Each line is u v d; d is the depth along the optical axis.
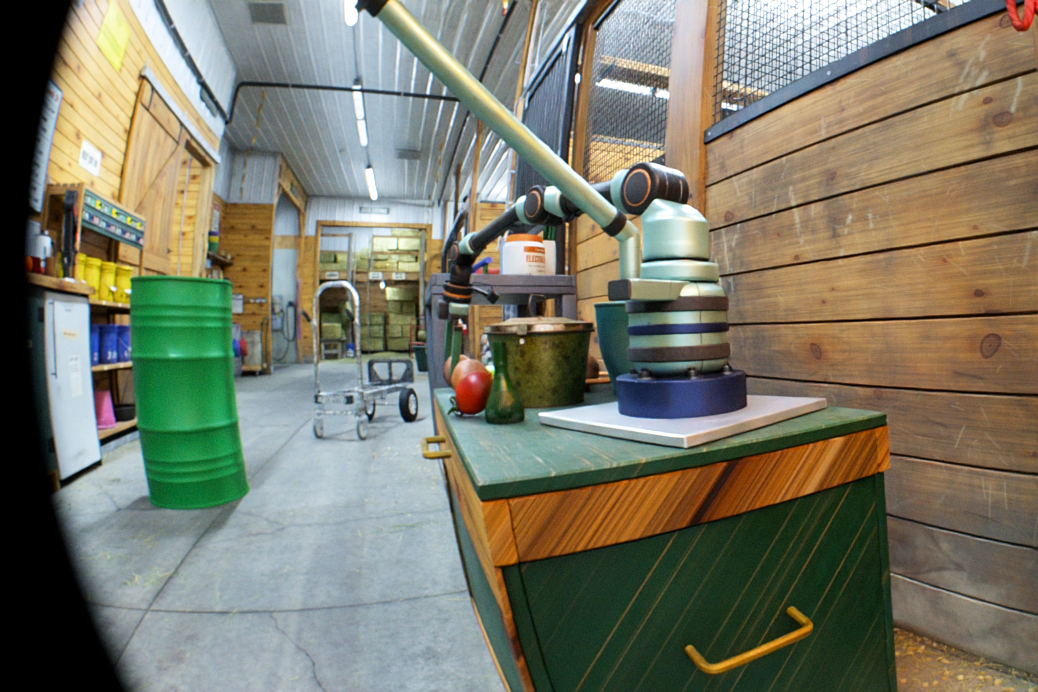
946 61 1.027
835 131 1.227
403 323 12.820
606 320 0.920
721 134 1.541
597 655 0.429
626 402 0.650
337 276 10.648
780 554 0.609
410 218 9.800
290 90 3.943
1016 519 0.922
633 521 0.477
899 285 1.101
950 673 0.915
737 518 0.573
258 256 5.123
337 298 11.861
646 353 0.659
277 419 2.503
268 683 0.397
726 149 1.529
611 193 0.738
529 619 0.388
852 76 1.194
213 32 2.166
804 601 0.625
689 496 0.526
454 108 5.944
